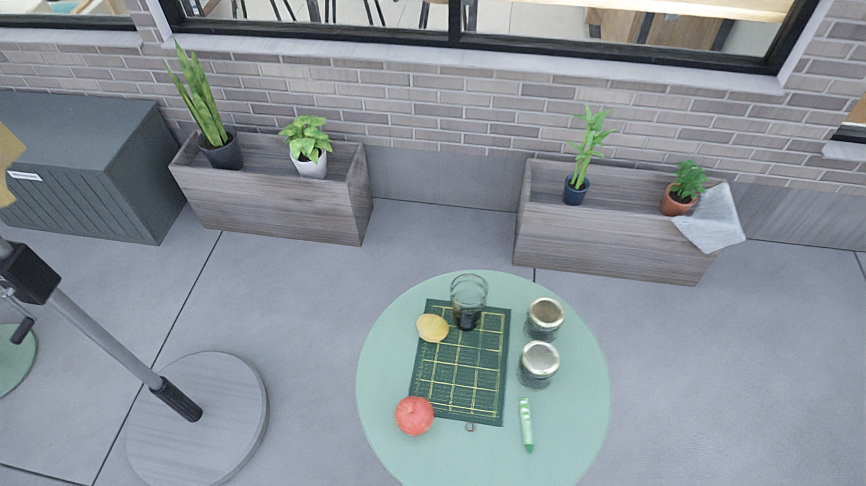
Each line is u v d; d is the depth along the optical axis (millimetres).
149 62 2031
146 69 2064
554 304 1149
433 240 2304
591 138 1739
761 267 2163
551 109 1897
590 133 1737
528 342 1196
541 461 1027
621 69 1728
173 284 2188
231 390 1808
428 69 1848
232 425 1728
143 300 2139
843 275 2123
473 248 2270
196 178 2085
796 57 1581
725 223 1784
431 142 2133
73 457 1729
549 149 2054
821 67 1571
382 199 2472
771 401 1792
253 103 2122
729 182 2025
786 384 1830
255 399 1785
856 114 2601
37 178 2034
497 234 2317
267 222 2255
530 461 1028
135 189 2114
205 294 2152
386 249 2279
